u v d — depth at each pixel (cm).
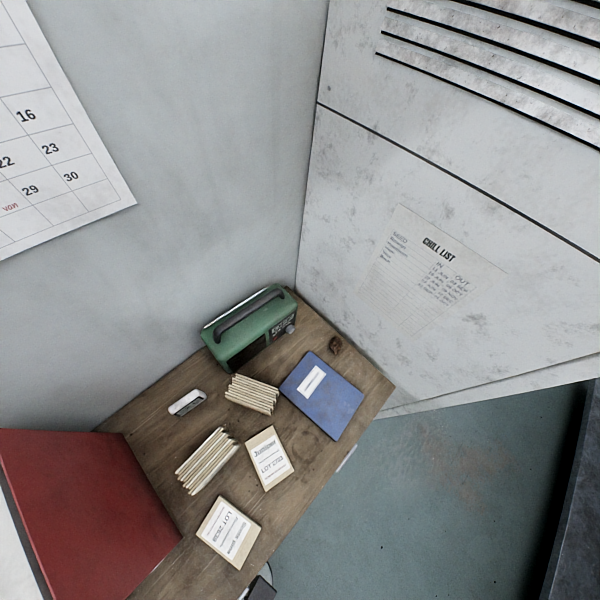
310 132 45.1
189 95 27.1
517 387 44.7
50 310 31.3
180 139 29.6
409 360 65.5
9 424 37.6
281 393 65.2
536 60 21.3
